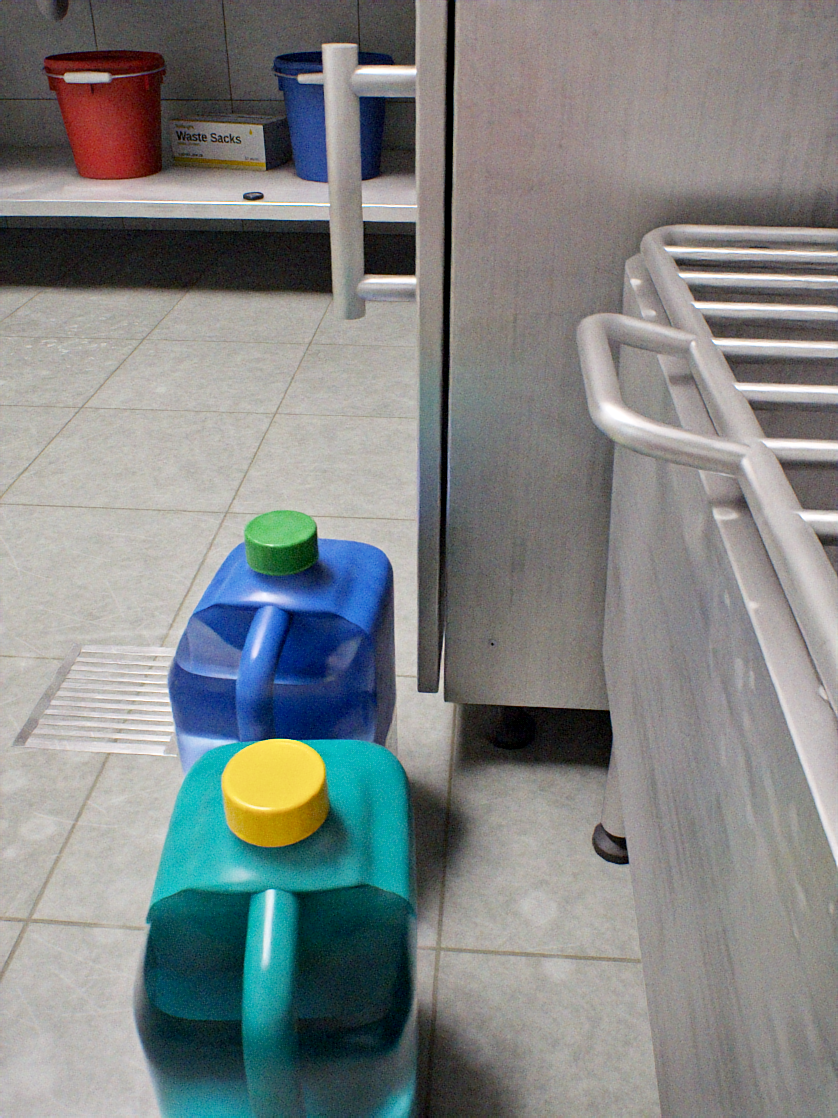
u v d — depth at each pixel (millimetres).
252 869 436
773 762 231
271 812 421
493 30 541
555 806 805
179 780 828
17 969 673
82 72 1818
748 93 548
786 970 218
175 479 1288
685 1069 340
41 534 1168
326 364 1638
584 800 810
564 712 903
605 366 326
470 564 730
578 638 759
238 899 447
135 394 1528
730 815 275
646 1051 625
